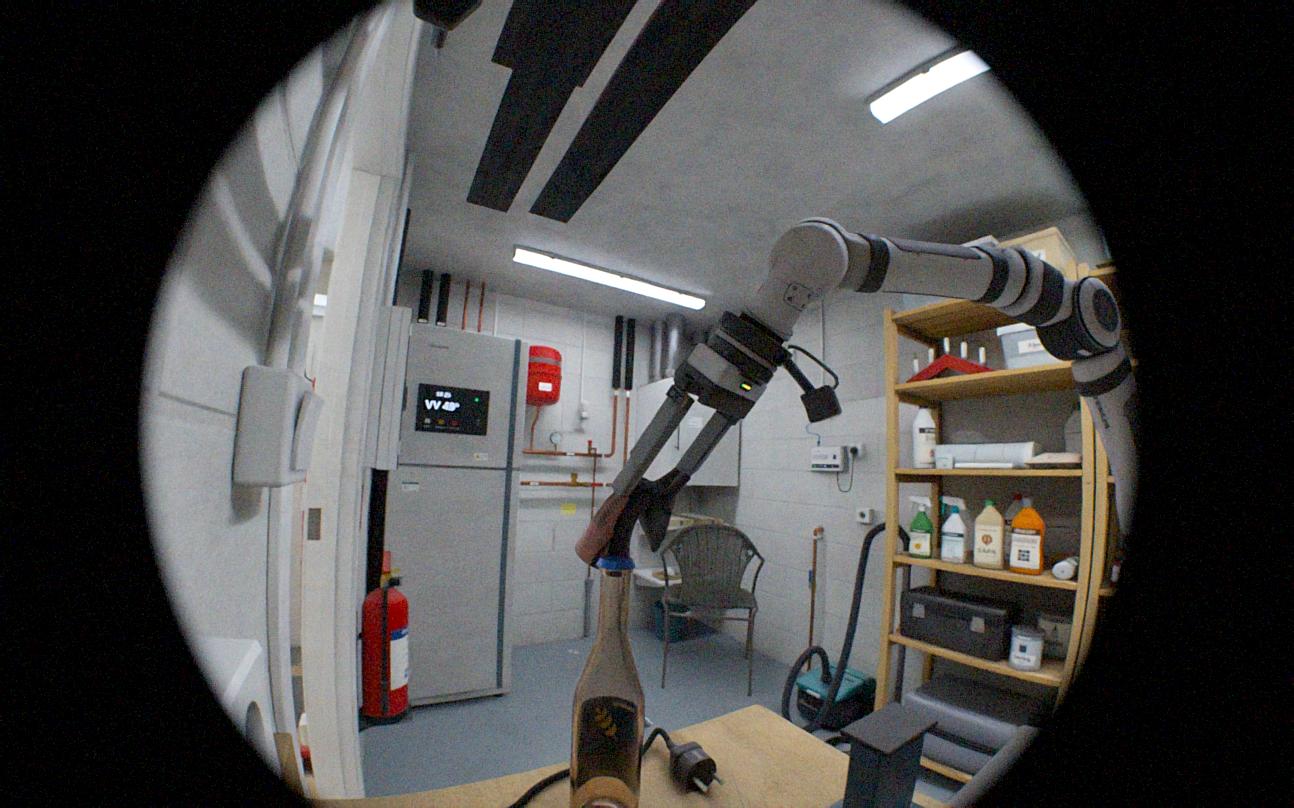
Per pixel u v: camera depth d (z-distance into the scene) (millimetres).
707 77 1107
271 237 272
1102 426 348
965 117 1108
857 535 2270
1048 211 1461
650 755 432
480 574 2022
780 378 2839
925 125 1180
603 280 2379
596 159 362
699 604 2363
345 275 1178
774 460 2828
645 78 276
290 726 334
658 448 367
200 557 198
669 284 2533
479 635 1999
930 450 1603
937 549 1810
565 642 2818
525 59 260
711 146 1390
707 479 2933
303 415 281
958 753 1338
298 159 293
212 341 201
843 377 2428
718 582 2317
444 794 346
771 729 483
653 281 2502
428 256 2255
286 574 359
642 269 2354
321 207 365
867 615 2166
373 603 1310
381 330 1313
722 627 3117
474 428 2040
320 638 1095
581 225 1931
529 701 2046
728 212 1777
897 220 1718
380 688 1280
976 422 1797
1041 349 1285
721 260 2208
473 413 2042
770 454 2863
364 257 1195
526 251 2138
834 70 1037
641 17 929
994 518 1395
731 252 2118
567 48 252
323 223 377
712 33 239
